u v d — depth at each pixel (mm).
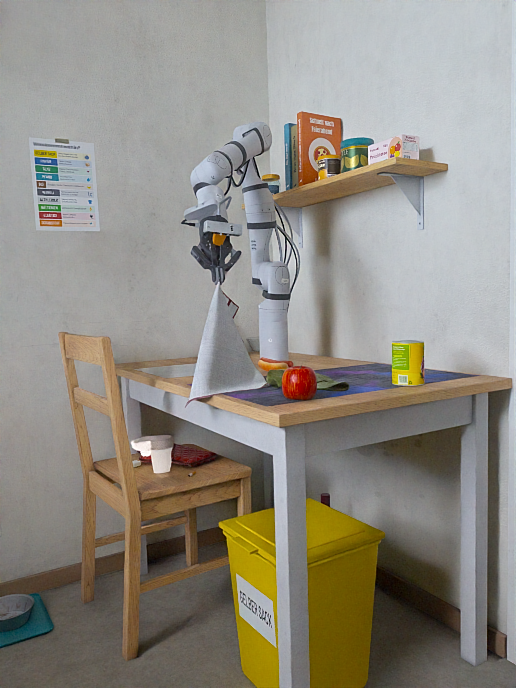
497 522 1517
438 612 1695
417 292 1701
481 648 1487
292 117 2176
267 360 1672
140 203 2054
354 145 1690
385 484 1875
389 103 1746
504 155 1427
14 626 1697
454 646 1568
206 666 1514
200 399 1356
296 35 2120
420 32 1626
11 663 1550
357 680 1390
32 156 1858
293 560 1154
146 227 2071
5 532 1880
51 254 1906
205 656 1556
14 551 1898
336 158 1784
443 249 1608
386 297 1813
